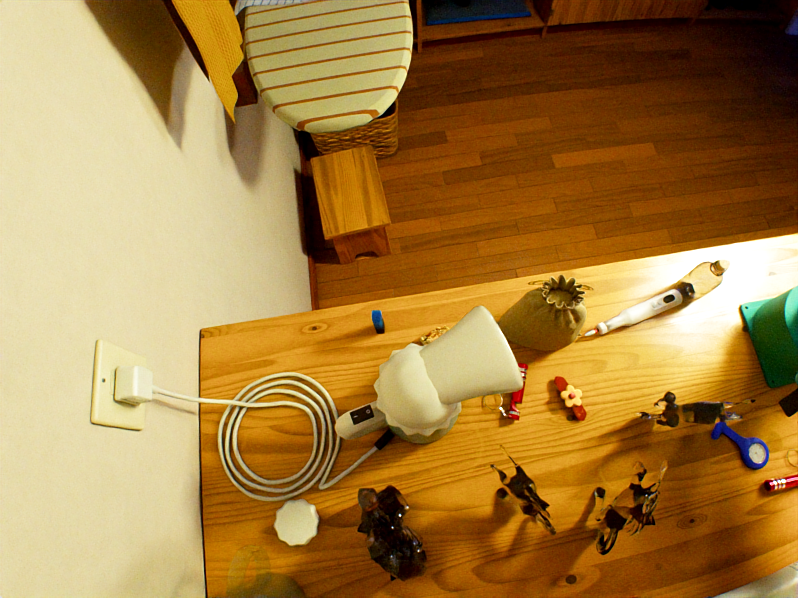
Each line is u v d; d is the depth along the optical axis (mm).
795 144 1743
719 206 1649
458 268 1616
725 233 1606
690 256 644
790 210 1629
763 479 525
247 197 988
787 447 536
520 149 1790
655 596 488
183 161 677
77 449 362
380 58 838
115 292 459
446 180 1756
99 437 394
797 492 514
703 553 501
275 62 852
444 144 1820
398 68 826
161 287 560
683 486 532
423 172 1776
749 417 555
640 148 1764
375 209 1410
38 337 339
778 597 424
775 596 426
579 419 565
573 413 575
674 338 602
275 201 1242
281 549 536
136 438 453
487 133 1828
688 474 537
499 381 402
